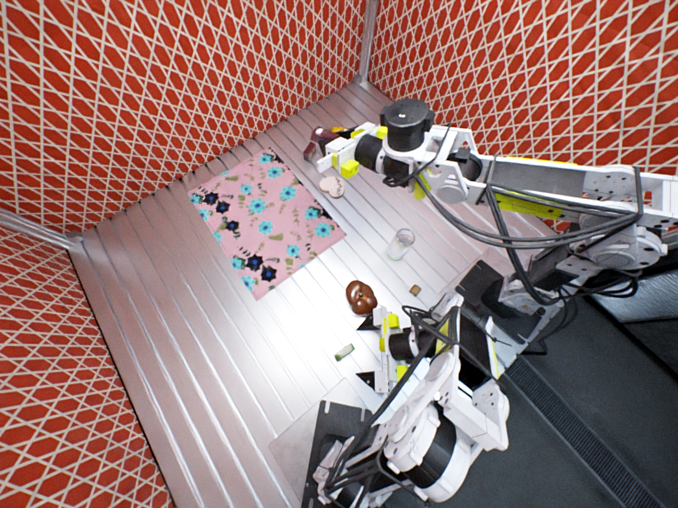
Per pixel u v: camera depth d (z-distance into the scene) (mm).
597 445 1337
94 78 553
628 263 347
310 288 729
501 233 362
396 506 1243
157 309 720
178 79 655
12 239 625
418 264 755
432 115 346
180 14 564
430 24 735
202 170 888
